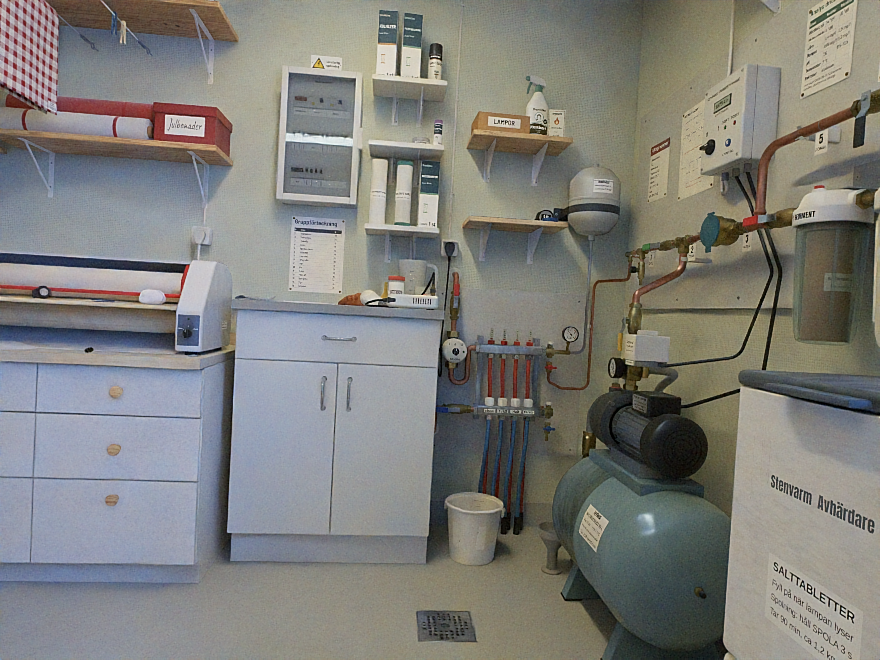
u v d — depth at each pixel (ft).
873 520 1.697
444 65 7.454
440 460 7.615
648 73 7.400
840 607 1.798
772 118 4.733
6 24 5.327
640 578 4.292
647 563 4.290
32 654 4.438
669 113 6.656
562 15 7.575
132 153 6.859
